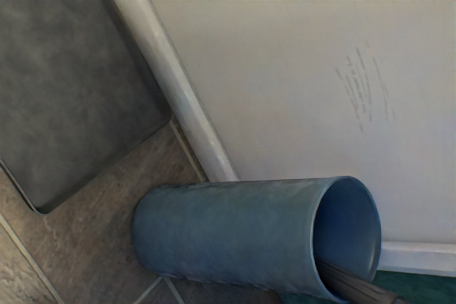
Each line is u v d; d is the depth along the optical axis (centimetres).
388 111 91.4
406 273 110.8
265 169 117.1
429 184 95.0
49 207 97.7
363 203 94.4
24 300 95.4
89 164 105.1
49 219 99.3
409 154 93.9
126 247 110.7
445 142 88.6
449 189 93.2
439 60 81.4
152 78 113.8
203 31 104.9
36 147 97.7
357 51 88.4
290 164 111.9
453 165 90.1
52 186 99.5
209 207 97.5
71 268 101.9
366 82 90.7
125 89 111.9
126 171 111.7
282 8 91.9
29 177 96.5
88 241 104.7
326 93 96.6
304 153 107.9
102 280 106.4
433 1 77.0
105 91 108.5
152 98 116.3
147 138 112.0
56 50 101.5
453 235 98.3
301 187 87.4
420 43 81.6
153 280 115.1
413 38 81.7
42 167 98.4
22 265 95.4
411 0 78.7
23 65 96.8
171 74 114.3
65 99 102.2
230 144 119.0
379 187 101.8
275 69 100.1
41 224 98.2
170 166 119.9
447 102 84.4
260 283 91.7
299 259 82.3
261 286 92.8
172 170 120.2
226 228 92.7
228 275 95.7
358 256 95.8
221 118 115.9
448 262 99.6
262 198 90.4
